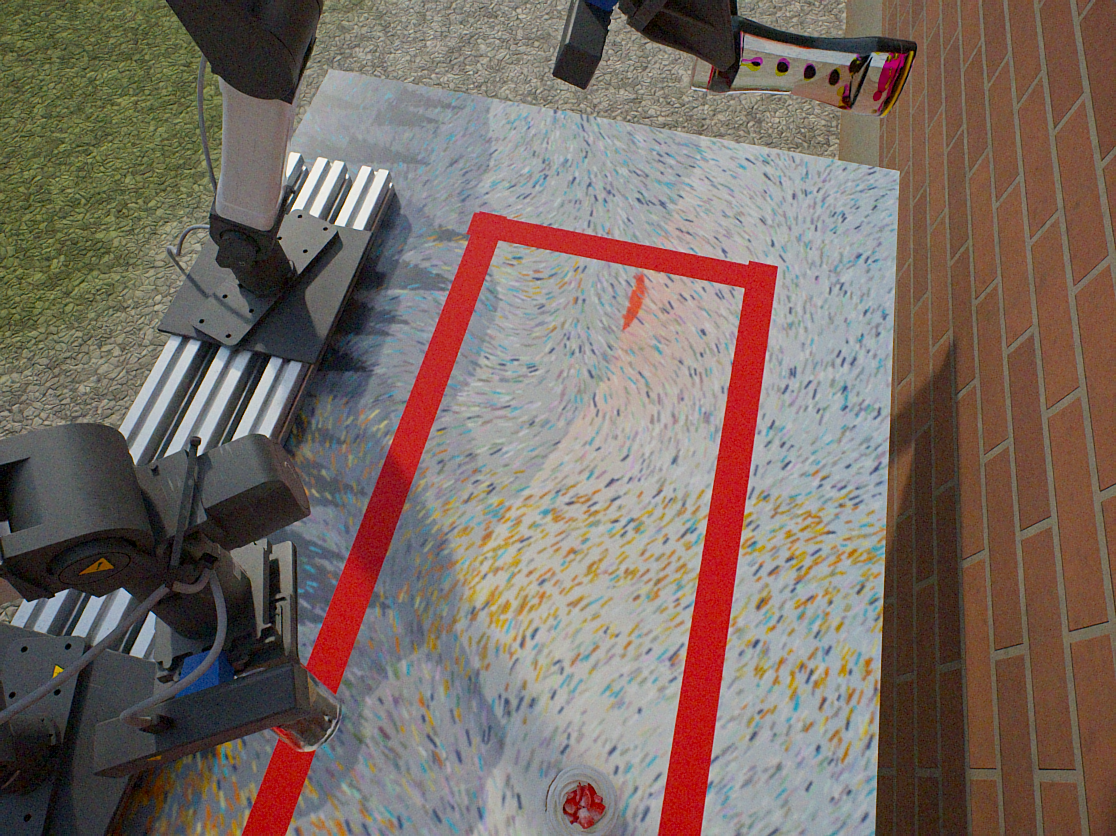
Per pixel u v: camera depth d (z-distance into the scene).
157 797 0.692
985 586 0.872
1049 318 0.844
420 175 1.039
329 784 0.699
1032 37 1.020
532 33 2.272
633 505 0.827
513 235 0.994
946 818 0.862
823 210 1.022
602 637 0.763
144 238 1.898
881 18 1.875
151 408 0.835
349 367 0.900
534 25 2.289
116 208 1.941
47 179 1.981
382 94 1.110
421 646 0.756
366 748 0.713
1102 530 0.688
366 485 0.833
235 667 0.499
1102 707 0.645
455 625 0.766
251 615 0.509
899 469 1.198
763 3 2.352
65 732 0.666
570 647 0.758
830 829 0.689
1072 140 0.867
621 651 0.757
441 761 0.709
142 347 1.755
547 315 0.938
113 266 1.858
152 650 0.719
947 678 0.920
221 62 0.558
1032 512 0.805
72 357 1.740
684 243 0.993
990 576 0.865
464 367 0.903
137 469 0.438
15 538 0.352
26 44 2.213
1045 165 0.918
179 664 0.497
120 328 1.777
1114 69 0.810
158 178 1.989
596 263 0.976
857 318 0.944
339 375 0.895
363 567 0.791
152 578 0.445
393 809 0.691
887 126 1.637
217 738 0.456
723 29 0.502
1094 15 0.872
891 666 1.088
